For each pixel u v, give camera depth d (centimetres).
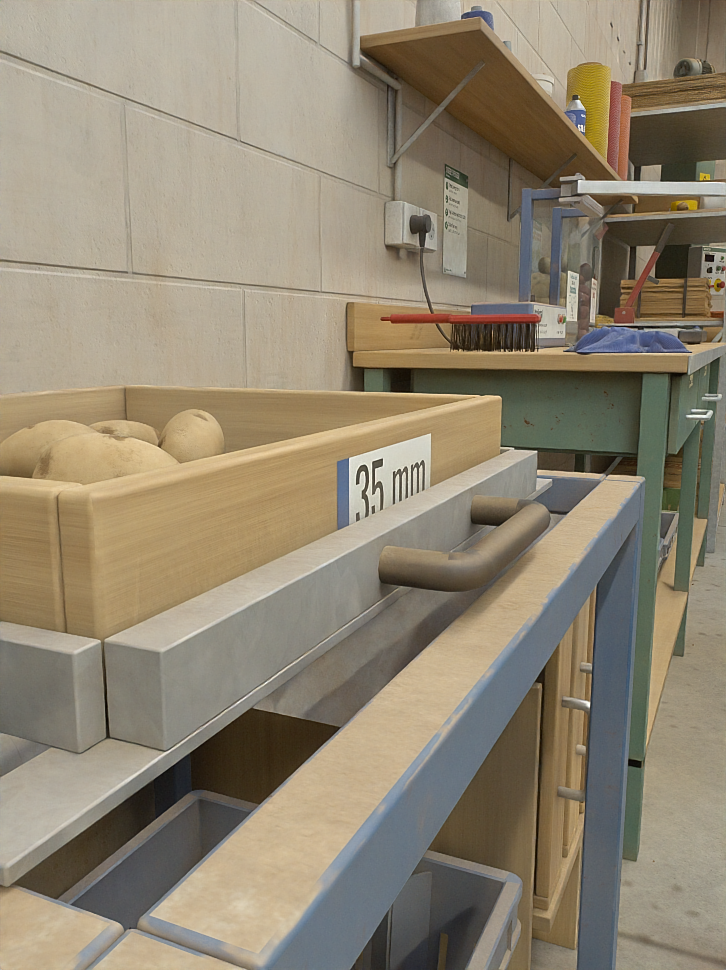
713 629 270.4
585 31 328.2
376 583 38.7
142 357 105.3
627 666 78.8
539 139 222.6
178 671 25.3
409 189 179.4
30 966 17.6
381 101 163.4
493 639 36.5
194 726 26.2
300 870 20.8
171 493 28.8
